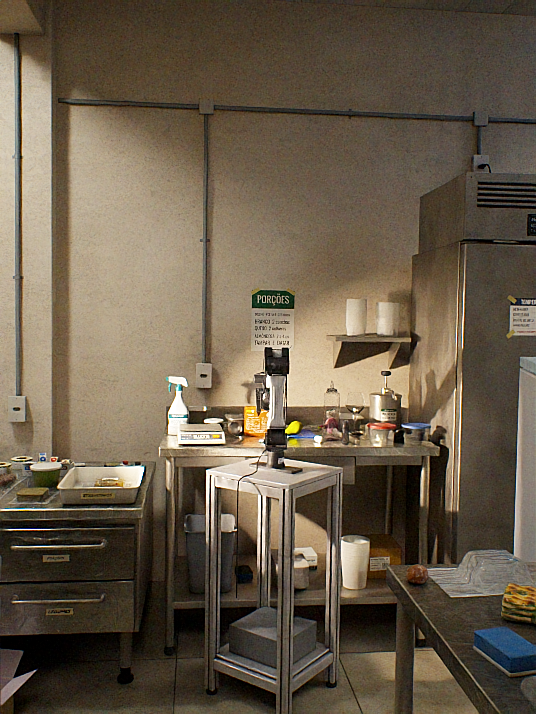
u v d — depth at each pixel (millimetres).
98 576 2451
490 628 1188
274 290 3441
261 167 3406
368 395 3517
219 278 3414
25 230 3217
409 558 3450
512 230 2791
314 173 3432
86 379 3377
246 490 2442
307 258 3451
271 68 3385
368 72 3432
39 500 2554
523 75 3508
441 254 3037
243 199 3405
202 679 2686
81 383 3376
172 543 2854
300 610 3337
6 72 3173
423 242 3281
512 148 3523
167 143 3356
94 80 3308
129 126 3335
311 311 3466
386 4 3398
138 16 3312
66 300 3348
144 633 3070
